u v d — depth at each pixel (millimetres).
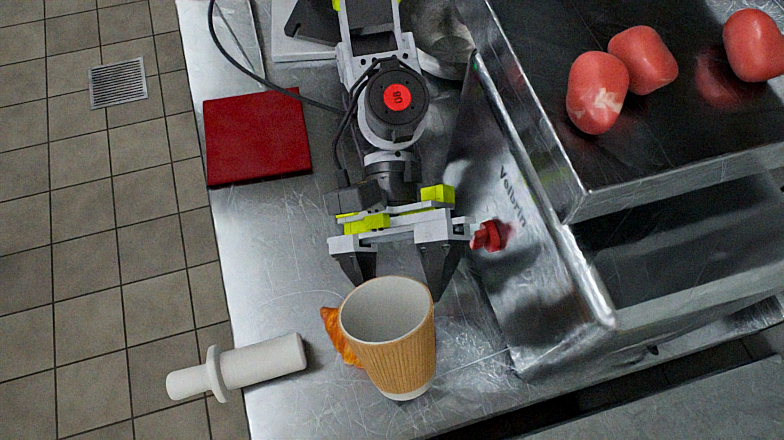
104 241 1682
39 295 1604
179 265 1650
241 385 653
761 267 436
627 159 406
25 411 1463
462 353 701
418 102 500
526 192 489
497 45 422
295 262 753
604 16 469
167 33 2056
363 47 586
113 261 1654
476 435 1450
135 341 1549
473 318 721
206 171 815
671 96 432
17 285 1617
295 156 814
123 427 1449
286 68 902
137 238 1688
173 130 1865
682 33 461
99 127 1866
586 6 474
